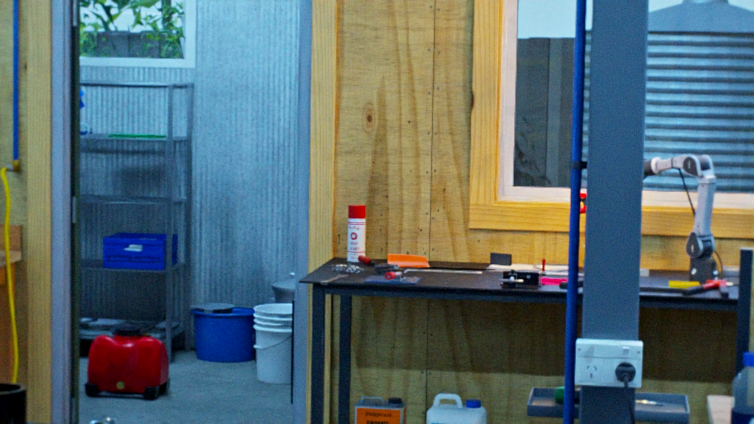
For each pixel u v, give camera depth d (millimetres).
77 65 6647
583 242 6254
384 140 6329
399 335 6386
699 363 6231
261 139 9362
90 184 9535
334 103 6327
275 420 7785
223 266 9459
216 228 9447
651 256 6222
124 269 9103
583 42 3058
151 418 7776
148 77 9430
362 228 6249
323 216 6369
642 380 6267
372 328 6399
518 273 5678
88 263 9330
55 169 6526
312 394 5784
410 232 6345
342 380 6339
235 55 9341
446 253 6332
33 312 6571
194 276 9492
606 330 3055
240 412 7940
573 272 3095
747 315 3382
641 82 3007
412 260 6230
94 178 9527
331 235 6371
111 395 8202
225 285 9471
